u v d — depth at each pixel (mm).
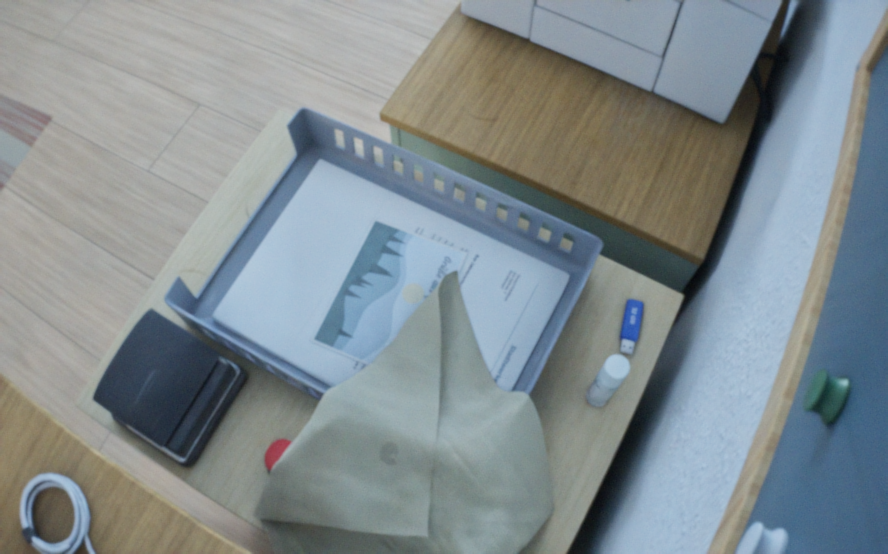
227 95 1626
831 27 671
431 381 716
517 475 650
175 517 550
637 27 850
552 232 763
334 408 660
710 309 765
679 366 797
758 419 393
